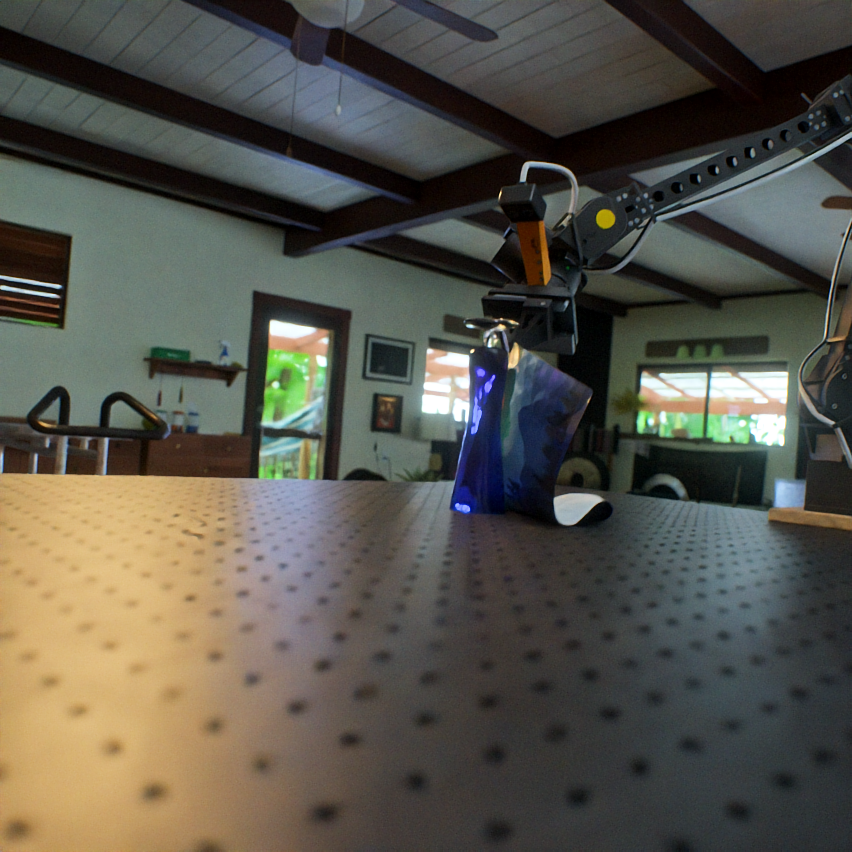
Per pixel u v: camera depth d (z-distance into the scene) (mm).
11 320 5120
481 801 158
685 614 358
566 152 4111
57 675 212
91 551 401
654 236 5951
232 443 5859
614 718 213
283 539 495
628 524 771
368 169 4788
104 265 5480
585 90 3594
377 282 7168
